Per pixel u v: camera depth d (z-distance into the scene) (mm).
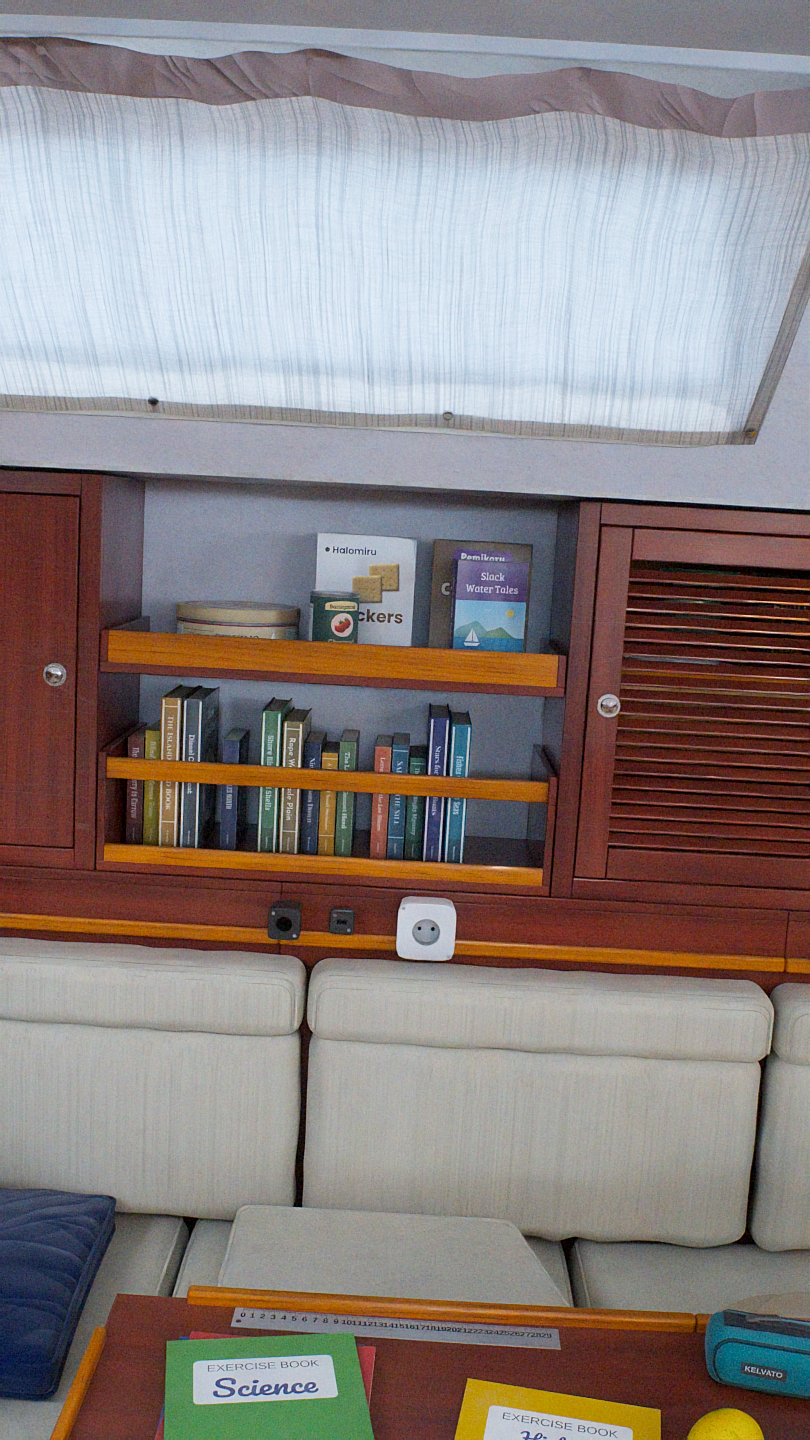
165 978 1749
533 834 1987
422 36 1237
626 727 1794
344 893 1831
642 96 1294
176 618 2061
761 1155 1821
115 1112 1786
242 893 1833
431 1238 1675
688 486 1675
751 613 1772
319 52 1280
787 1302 1576
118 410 1632
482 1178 1793
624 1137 1782
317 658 1786
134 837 1927
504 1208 1800
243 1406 1052
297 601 2055
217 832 2032
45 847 1833
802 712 2059
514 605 1838
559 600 1933
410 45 1239
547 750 1983
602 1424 1068
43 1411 1434
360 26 1231
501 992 1753
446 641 1920
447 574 1906
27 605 1781
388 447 1657
